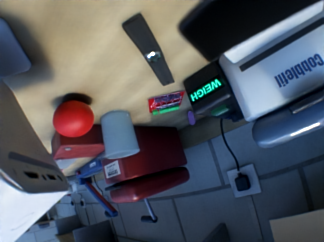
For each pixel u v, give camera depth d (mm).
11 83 132
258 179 384
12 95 109
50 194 74
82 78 175
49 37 109
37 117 214
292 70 143
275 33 143
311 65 129
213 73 216
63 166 537
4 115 68
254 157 405
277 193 353
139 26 127
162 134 441
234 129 448
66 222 1279
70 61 144
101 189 996
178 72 226
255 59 170
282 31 141
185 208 548
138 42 146
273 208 355
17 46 97
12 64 108
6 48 92
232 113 296
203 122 494
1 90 84
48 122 240
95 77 182
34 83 149
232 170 434
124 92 235
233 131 450
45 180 76
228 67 197
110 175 354
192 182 536
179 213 565
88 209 1184
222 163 469
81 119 187
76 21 106
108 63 167
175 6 122
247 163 417
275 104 158
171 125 478
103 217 992
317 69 125
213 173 486
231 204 437
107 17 114
